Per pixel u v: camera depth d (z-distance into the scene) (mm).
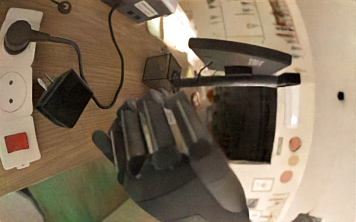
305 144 2118
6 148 62
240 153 7797
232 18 2430
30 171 104
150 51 386
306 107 2054
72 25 156
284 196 2368
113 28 244
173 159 85
